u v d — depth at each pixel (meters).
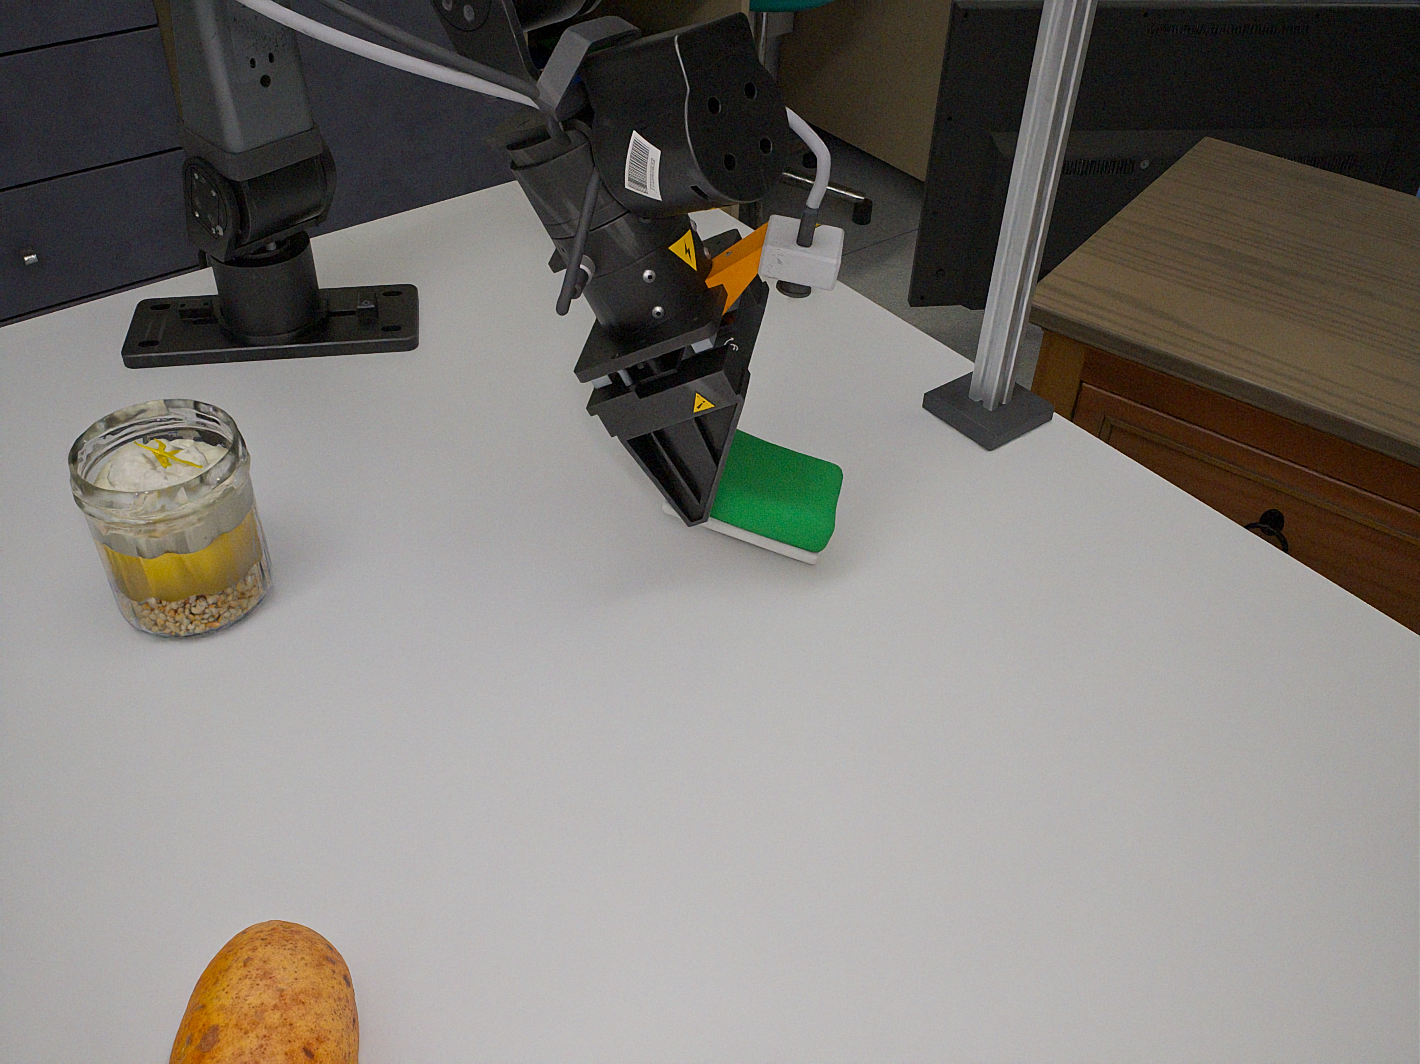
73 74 1.554
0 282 1.632
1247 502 0.991
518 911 0.531
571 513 0.731
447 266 0.947
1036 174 0.705
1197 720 0.626
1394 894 0.551
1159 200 1.138
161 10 1.595
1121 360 0.988
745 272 0.594
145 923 0.520
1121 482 0.772
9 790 0.568
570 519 0.727
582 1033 0.491
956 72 2.083
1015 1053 0.490
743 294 0.625
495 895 0.536
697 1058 0.484
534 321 0.891
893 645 0.659
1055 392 1.039
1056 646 0.662
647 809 0.574
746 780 0.588
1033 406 0.810
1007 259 0.749
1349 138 2.240
